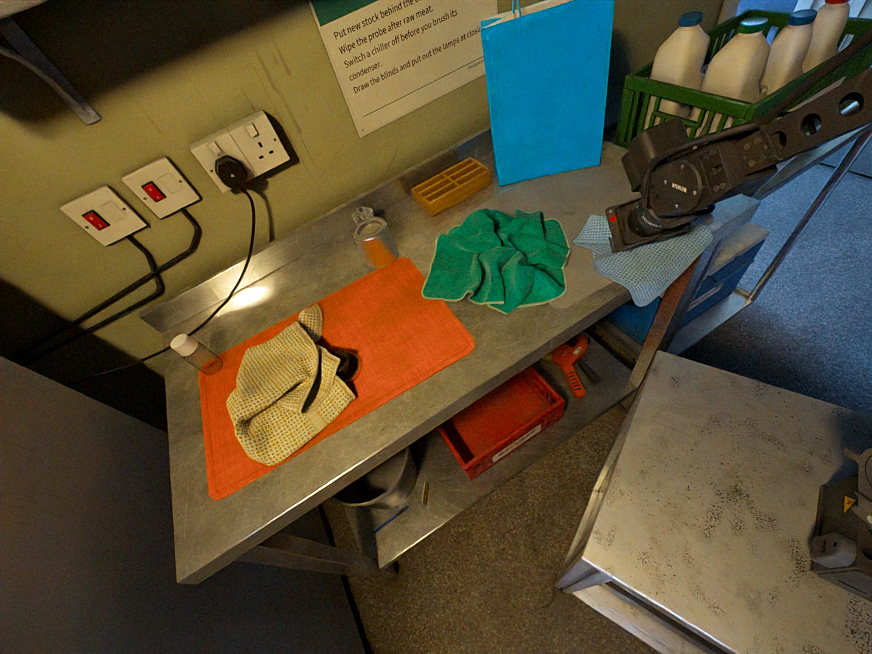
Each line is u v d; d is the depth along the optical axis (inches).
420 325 25.62
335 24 25.67
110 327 31.26
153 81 23.13
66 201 24.72
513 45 25.64
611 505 17.68
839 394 47.70
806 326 53.82
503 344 23.21
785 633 13.93
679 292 32.35
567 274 25.19
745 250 44.74
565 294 24.23
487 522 48.49
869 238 59.78
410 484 43.39
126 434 27.50
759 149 12.90
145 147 24.95
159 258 29.73
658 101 32.45
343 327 27.25
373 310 27.56
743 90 27.96
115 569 21.03
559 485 49.08
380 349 25.19
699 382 20.09
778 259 46.64
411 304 27.01
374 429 21.82
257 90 25.96
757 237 44.70
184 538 20.59
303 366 24.12
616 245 22.59
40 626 16.50
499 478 43.91
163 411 39.40
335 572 33.78
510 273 24.98
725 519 16.36
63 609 17.65
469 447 46.64
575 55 25.88
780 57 28.87
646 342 39.98
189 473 23.02
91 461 23.53
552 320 23.41
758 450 17.60
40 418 22.02
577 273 25.04
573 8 24.12
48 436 21.85
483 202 32.38
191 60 23.37
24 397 21.85
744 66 26.74
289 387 22.81
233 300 32.48
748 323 56.13
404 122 32.45
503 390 50.16
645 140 17.57
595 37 25.13
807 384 49.26
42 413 22.32
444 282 27.50
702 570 15.54
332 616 39.66
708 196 14.94
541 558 44.82
